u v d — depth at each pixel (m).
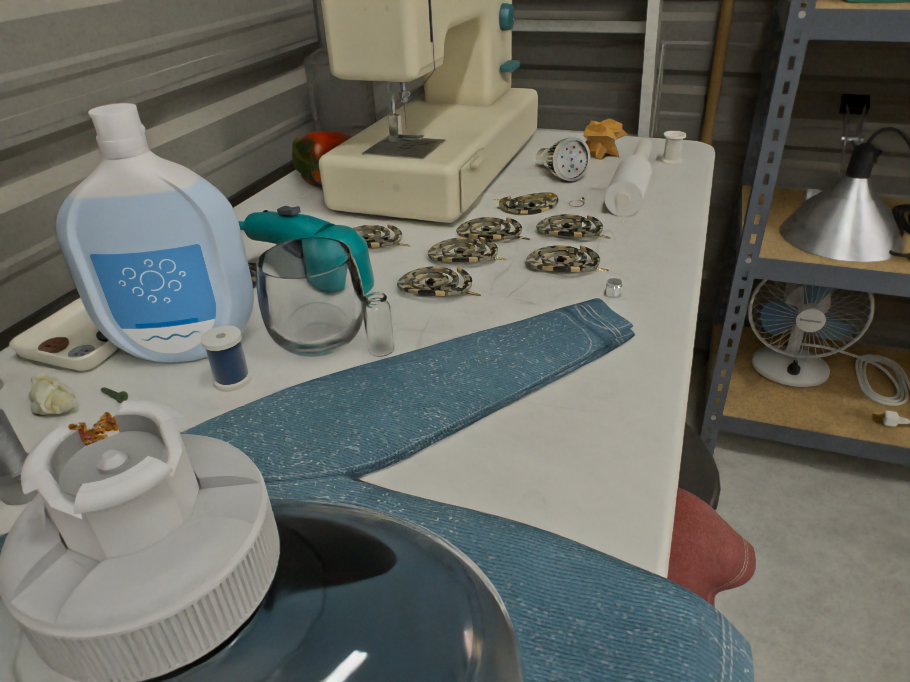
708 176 0.918
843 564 1.248
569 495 0.432
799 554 1.271
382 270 0.710
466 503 0.429
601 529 0.408
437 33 0.743
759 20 1.388
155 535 0.078
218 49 0.842
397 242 0.749
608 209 0.830
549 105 1.622
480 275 0.693
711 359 1.619
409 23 0.684
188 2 0.782
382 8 0.682
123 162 0.485
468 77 0.954
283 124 0.996
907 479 1.422
